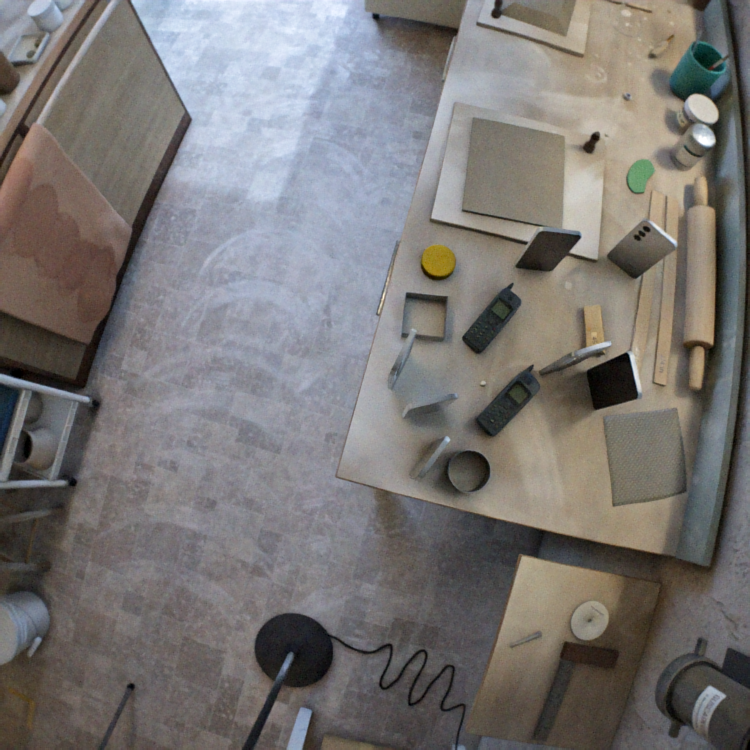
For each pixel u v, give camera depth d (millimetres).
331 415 1764
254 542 1687
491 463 860
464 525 1681
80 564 1679
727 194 898
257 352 1813
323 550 1678
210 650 1615
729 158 902
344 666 1598
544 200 928
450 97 1003
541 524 837
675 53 1029
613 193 952
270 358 1807
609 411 870
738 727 400
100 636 1626
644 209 945
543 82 1009
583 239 920
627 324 899
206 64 2081
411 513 1694
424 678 1582
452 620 1620
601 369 821
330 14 2120
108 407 1789
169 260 1892
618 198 950
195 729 1556
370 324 1821
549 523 837
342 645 1613
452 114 980
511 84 1008
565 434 865
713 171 961
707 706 461
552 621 876
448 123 989
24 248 1194
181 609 1645
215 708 1572
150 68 1597
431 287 922
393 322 911
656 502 836
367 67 2046
